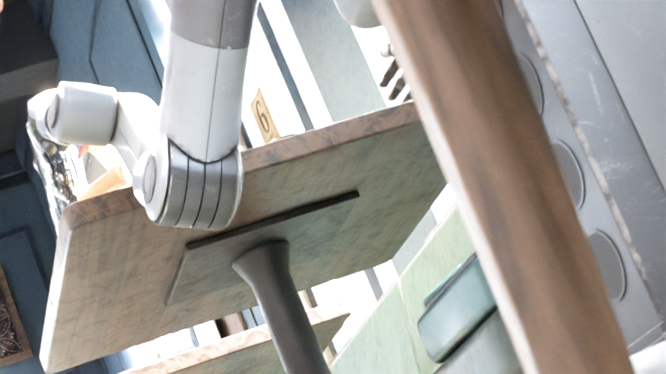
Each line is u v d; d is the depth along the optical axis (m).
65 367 2.678
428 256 3.311
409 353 3.528
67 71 6.649
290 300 2.386
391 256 2.802
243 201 2.189
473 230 0.593
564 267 0.569
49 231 8.245
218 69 1.654
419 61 0.576
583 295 0.568
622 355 0.566
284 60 4.558
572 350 0.566
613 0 1.434
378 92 3.564
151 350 7.099
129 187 2.053
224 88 1.660
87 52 6.157
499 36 0.577
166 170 1.660
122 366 7.532
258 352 3.132
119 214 2.045
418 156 2.296
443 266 3.231
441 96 0.575
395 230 2.643
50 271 8.185
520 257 0.569
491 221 0.570
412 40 0.577
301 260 2.556
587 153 1.387
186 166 1.661
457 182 0.588
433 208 3.489
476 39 0.577
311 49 3.875
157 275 2.370
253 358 3.167
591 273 0.569
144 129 1.877
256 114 2.227
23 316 8.096
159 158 1.671
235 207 1.687
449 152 0.582
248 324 5.203
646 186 1.385
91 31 5.984
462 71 0.576
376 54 3.576
